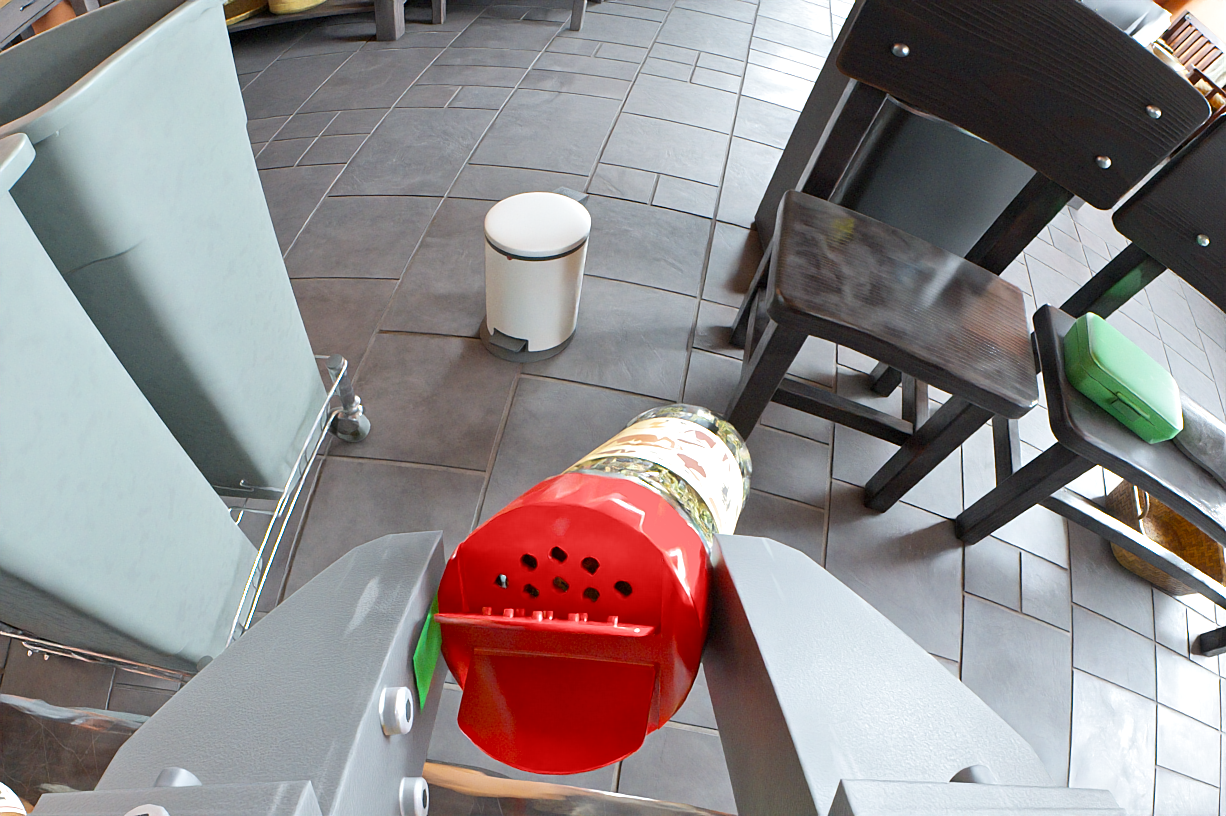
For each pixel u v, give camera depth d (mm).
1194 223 469
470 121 1045
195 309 444
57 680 893
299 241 976
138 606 571
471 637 112
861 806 59
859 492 1158
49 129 140
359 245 1001
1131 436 761
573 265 856
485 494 1041
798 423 1143
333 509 994
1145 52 244
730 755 107
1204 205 428
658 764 1076
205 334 484
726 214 1144
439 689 115
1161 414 694
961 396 744
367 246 1004
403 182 1016
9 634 687
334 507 994
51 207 223
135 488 485
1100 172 469
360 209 1000
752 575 104
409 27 1013
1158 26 260
